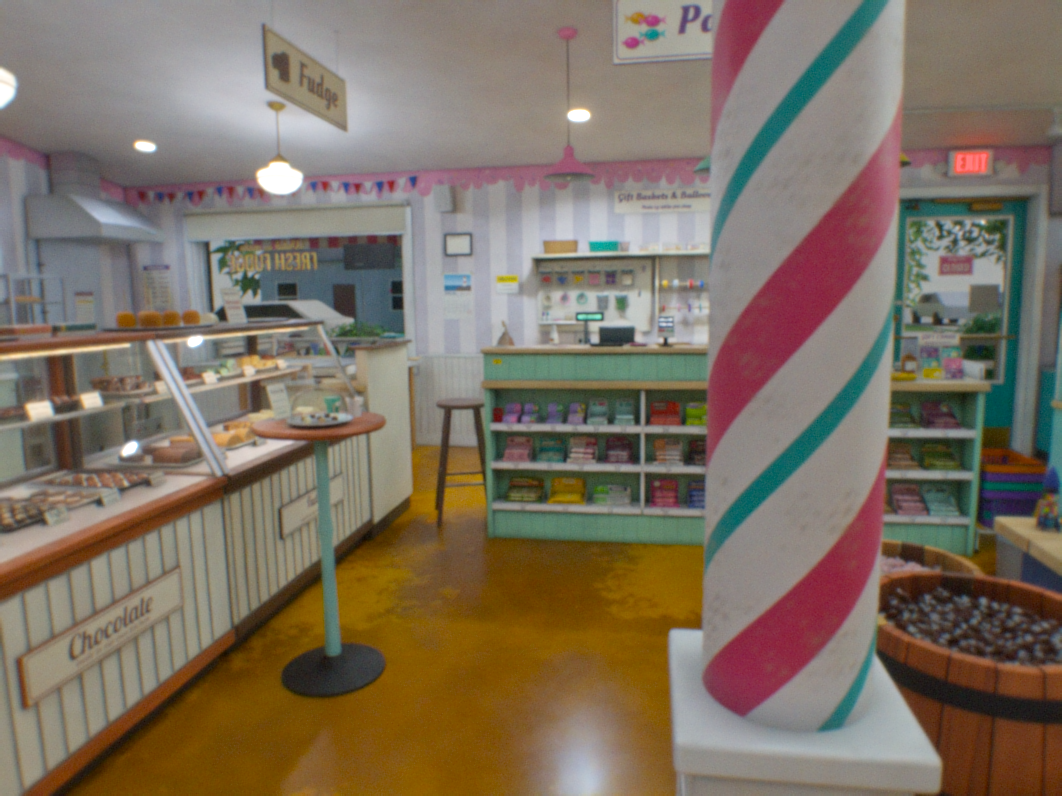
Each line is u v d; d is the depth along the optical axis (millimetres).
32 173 5831
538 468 3979
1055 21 3730
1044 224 5557
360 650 2739
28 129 5406
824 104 651
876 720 746
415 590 3360
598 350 3808
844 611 716
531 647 2793
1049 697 1047
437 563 3702
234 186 6690
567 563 3675
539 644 2816
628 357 3809
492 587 3383
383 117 5189
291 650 2789
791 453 699
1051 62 4177
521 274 6336
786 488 705
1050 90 4547
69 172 5920
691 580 3426
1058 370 3135
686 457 3986
